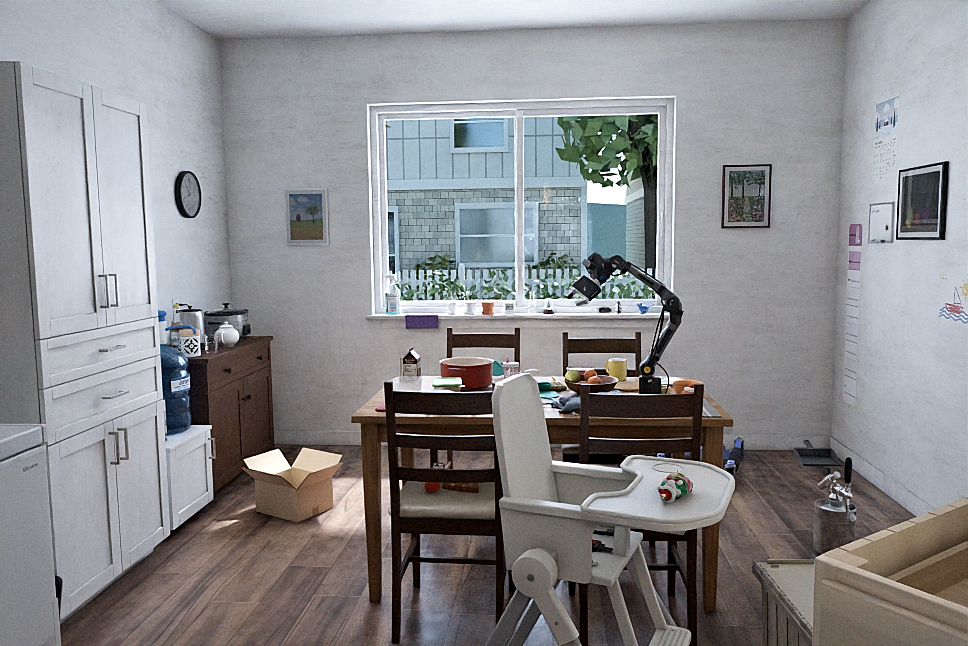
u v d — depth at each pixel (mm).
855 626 1186
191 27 4686
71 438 2772
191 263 4679
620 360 3556
